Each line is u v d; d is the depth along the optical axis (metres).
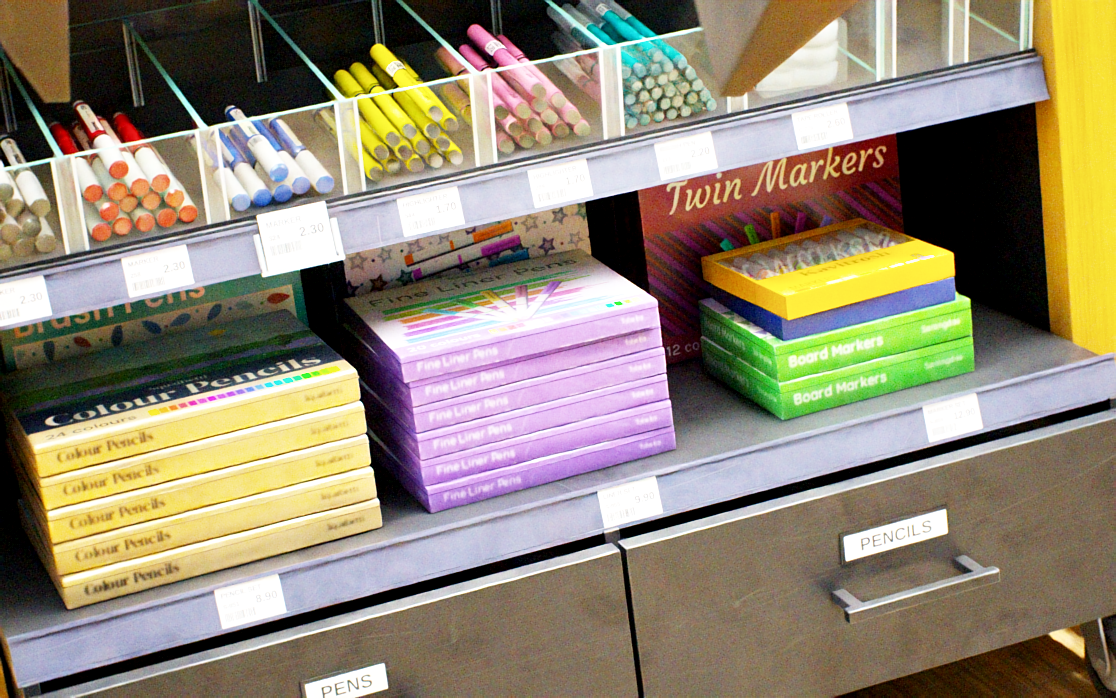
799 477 1.859
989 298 2.126
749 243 2.072
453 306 1.886
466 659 1.772
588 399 1.845
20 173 1.747
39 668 1.689
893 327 1.925
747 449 1.846
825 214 2.091
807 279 1.916
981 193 2.098
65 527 1.719
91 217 1.740
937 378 1.952
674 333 2.067
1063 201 1.968
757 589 1.843
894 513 1.869
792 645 1.866
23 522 1.879
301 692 1.733
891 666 1.902
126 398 1.773
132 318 1.917
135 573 1.743
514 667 1.787
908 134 2.201
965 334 1.949
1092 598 1.953
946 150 2.140
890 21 2.024
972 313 2.099
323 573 1.750
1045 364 1.957
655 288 2.051
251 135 1.816
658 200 2.032
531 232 2.017
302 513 1.777
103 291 1.724
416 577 1.771
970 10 2.035
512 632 1.780
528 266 1.963
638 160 1.844
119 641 1.706
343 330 1.945
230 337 1.883
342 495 1.784
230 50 2.000
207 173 1.834
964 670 2.245
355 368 1.948
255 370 1.797
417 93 1.813
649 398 1.864
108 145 1.740
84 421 1.736
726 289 1.978
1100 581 1.952
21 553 1.850
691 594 1.824
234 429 1.748
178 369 1.823
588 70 1.903
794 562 1.848
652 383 1.861
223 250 1.749
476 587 1.763
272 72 2.010
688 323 2.070
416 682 1.763
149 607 1.712
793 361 1.902
